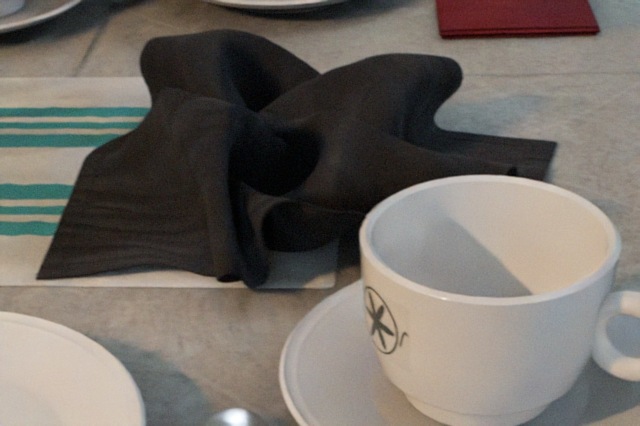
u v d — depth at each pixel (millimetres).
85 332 477
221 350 463
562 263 417
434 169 491
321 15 761
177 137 517
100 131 629
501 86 659
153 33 747
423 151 492
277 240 509
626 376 381
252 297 493
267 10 743
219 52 587
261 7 729
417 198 413
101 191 570
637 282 491
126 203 559
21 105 661
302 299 490
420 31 732
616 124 614
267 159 533
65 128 634
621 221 532
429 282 434
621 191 555
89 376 425
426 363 375
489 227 426
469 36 718
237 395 439
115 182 578
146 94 667
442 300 356
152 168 573
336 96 580
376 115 556
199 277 506
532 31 712
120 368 422
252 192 488
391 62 573
